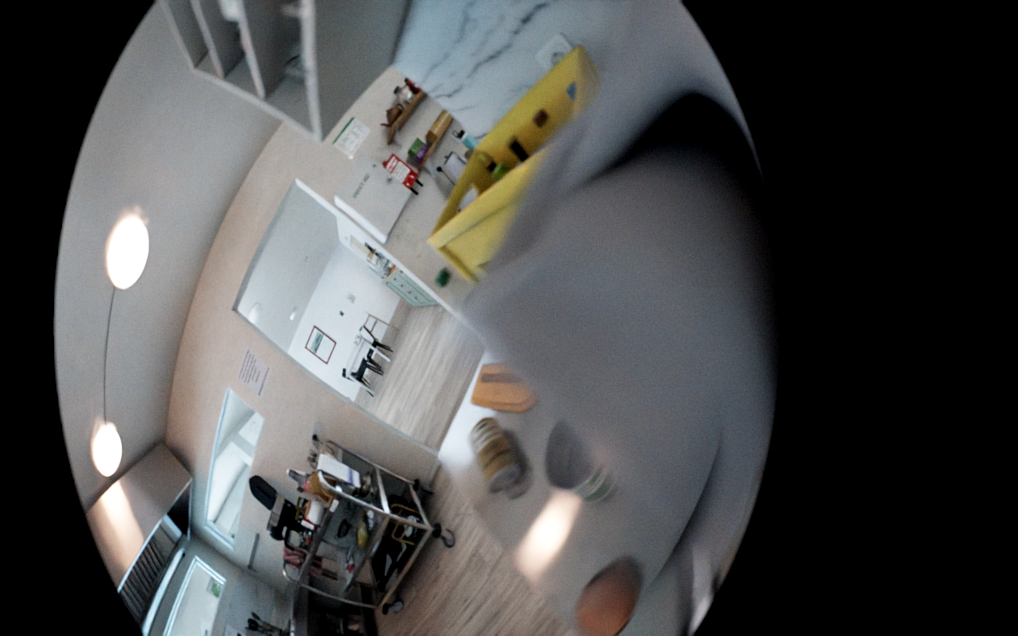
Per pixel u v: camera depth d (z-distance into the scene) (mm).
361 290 6693
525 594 679
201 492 1114
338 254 6415
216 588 2658
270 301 3048
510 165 509
